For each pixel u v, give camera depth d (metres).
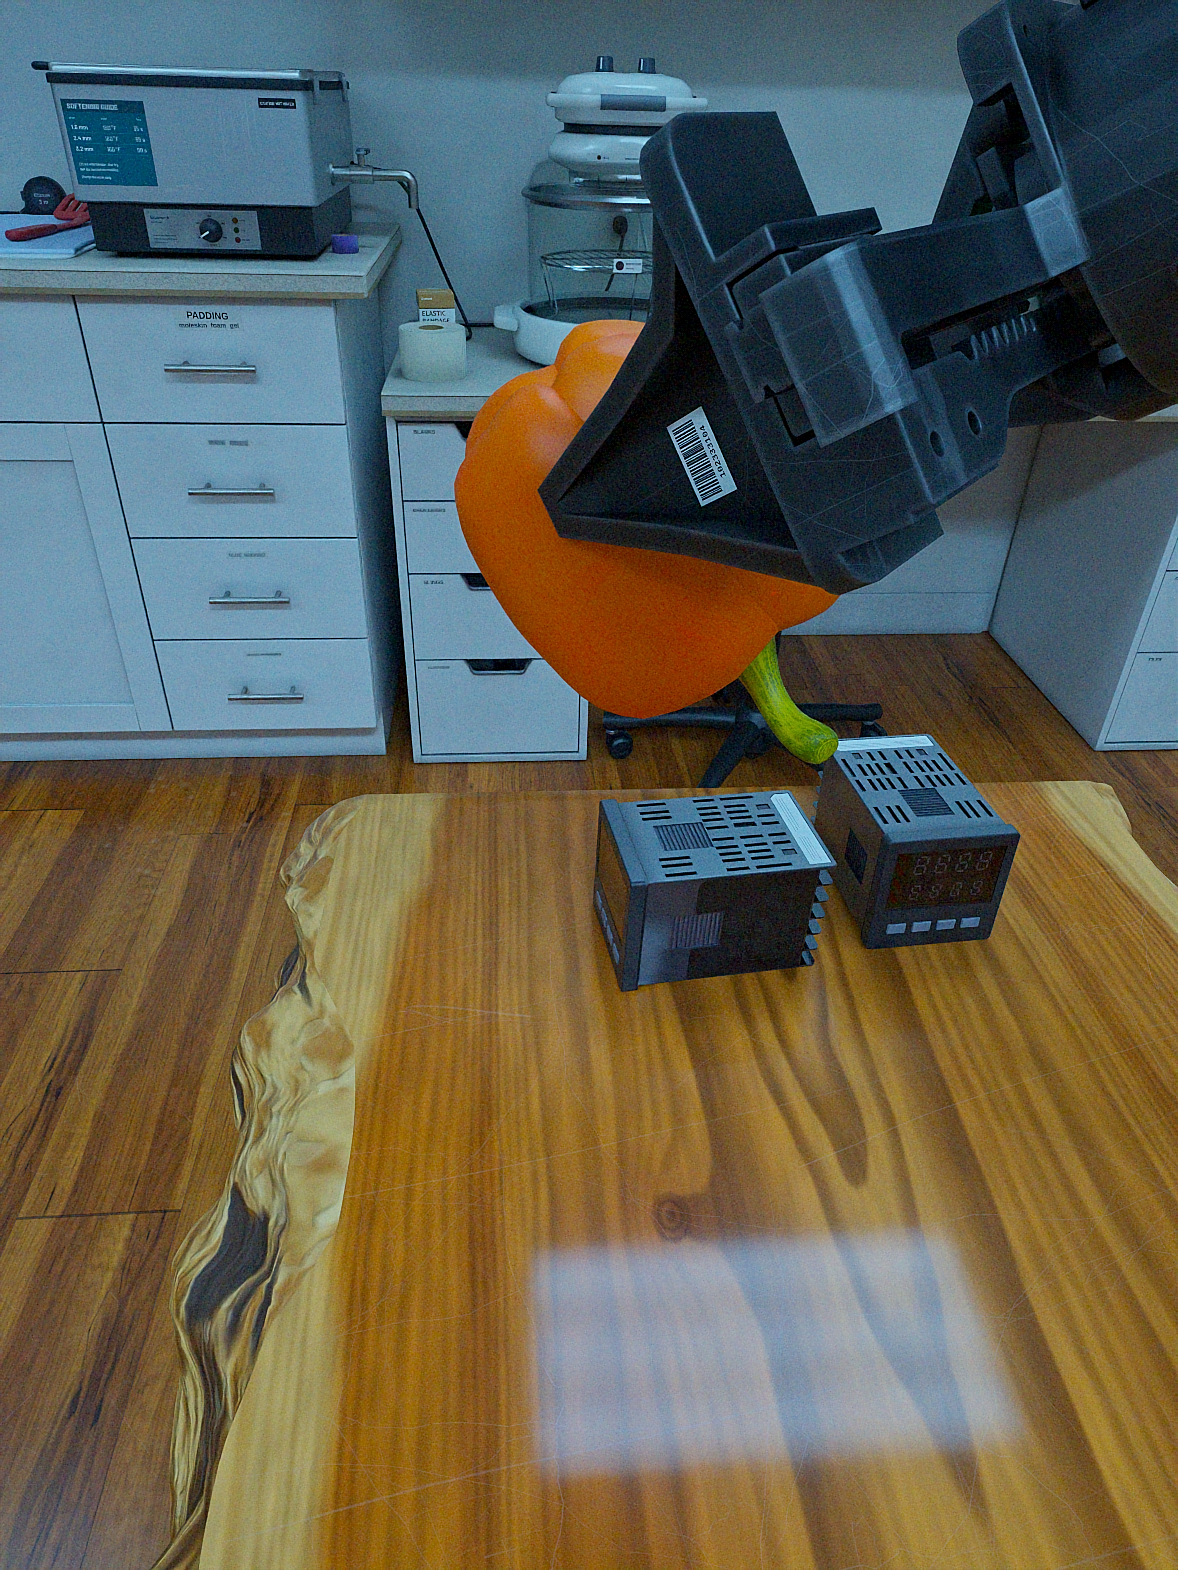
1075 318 0.162
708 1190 0.432
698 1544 0.327
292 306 1.559
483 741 2.066
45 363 1.577
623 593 0.211
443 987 0.525
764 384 0.114
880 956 0.553
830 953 0.553
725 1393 0.365
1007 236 0.131
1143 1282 0.404
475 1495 0.337
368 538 1.899
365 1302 0.389
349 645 1.876
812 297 0.106
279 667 1.890
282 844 1.855
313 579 1.801
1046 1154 0.451
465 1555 0.323
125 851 1.826
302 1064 0.492
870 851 0.546
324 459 1.688
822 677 2.441
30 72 1.883
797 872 0.504
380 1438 0.350
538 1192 0.429
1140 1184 0.440
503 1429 0.353
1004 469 2.438
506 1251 0.407
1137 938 0.570
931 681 2.439
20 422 1.628
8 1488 1.002
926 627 2.642
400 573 1.854
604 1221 0.419
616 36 1.918
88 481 1.680
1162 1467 0.349
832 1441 0.353
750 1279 0.400
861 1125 0.462
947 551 2.544
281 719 1.951
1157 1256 0.413
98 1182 1.280
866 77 1.983
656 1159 0.444
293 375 1.613
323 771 2.054
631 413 0.170
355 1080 0.475
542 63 1.933
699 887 0.497
